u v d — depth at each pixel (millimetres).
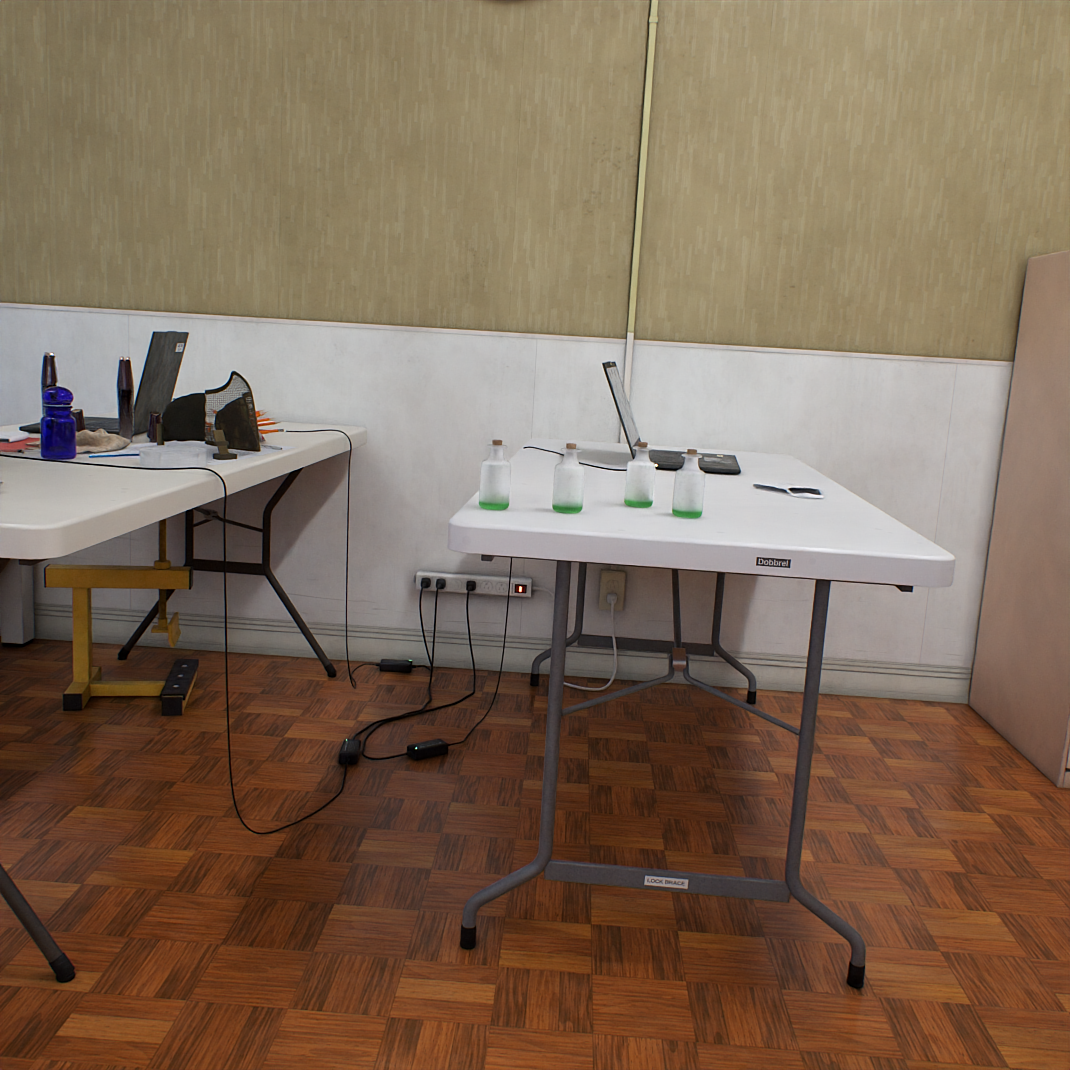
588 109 3021
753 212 3048
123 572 2802
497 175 3063
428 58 3018
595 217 3071
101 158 3106
